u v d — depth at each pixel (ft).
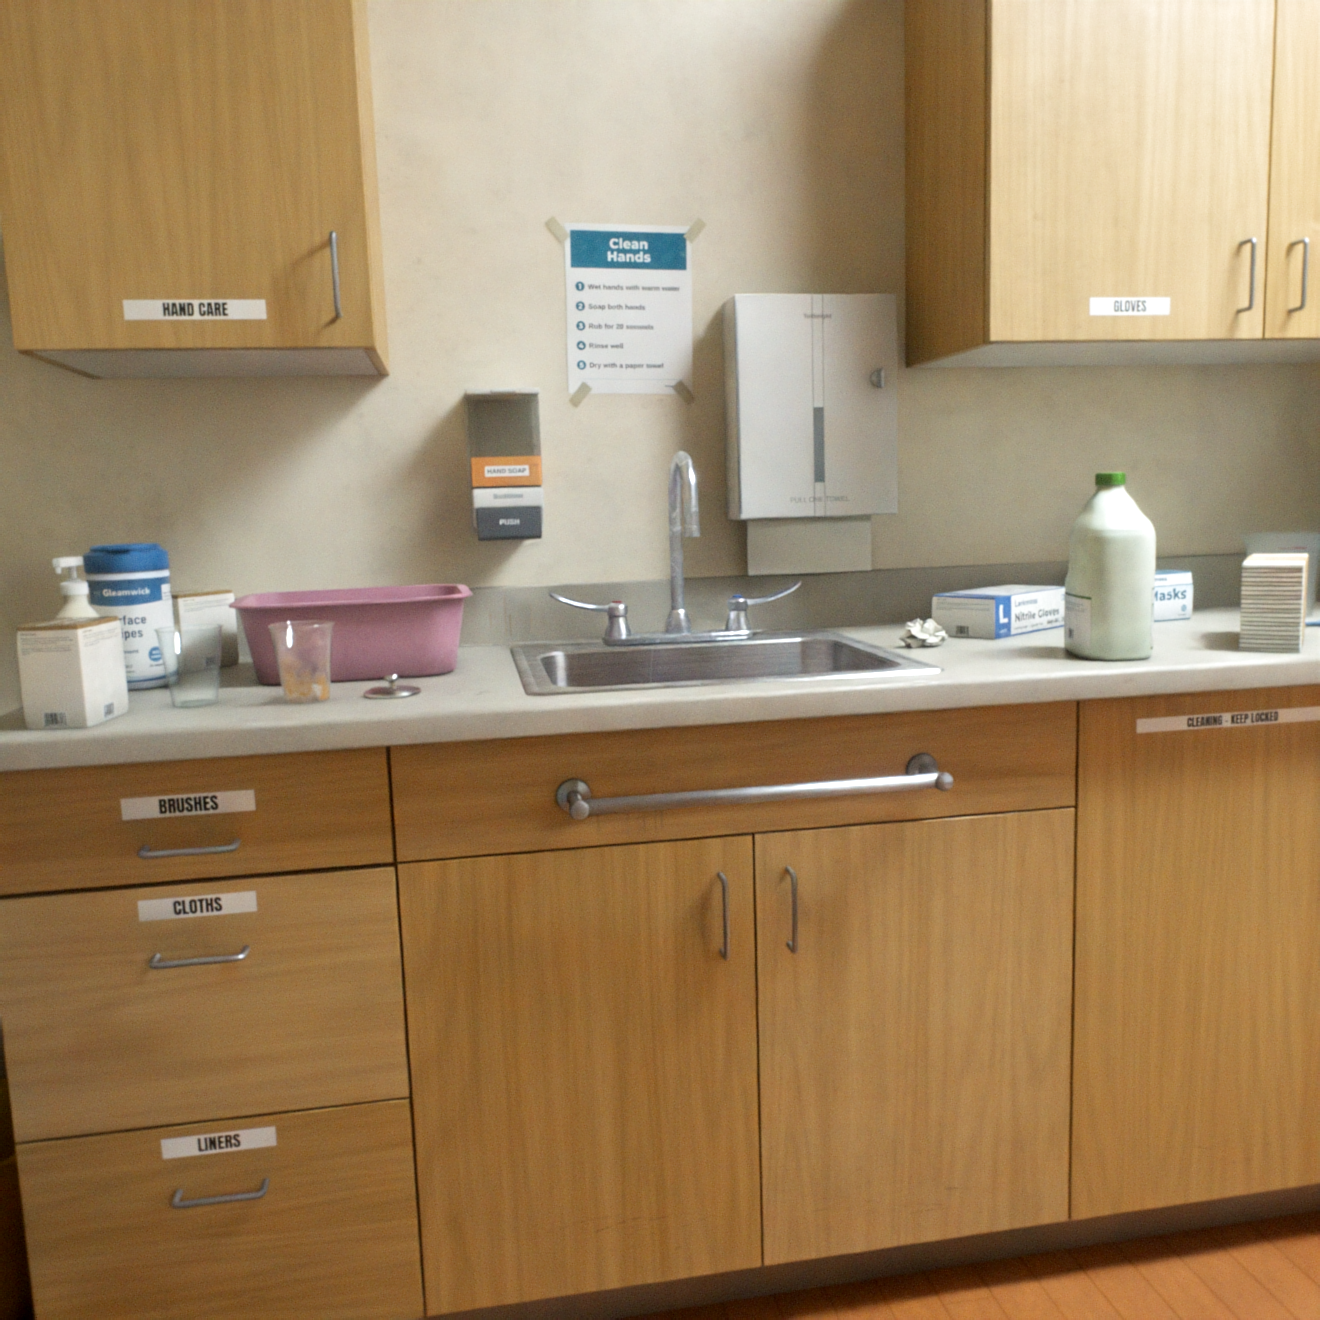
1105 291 5.717
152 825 4.387
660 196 6.334
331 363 5.641
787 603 6.694
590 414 6.419
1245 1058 5.389
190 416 6.056
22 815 4.300
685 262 6.400
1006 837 5.025
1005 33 5.464
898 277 6.626
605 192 6.280
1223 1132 5.421
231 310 5.021
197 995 4.499
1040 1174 5.275
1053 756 5.015
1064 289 5.678
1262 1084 5.425
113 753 4.204
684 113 6.300
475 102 6.104
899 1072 5.081
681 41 6.249
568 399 6.387
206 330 5.016
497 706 4.467
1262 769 5.207
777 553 6.570
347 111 5.002
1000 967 5.102
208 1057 4.538
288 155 4.984
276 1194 4.657
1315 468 7.252
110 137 4.854
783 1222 5.075
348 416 6.195
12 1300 5.300
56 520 6.007
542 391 6.357
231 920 4.485
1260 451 7.170
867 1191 5.129
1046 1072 5.212
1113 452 6.998
